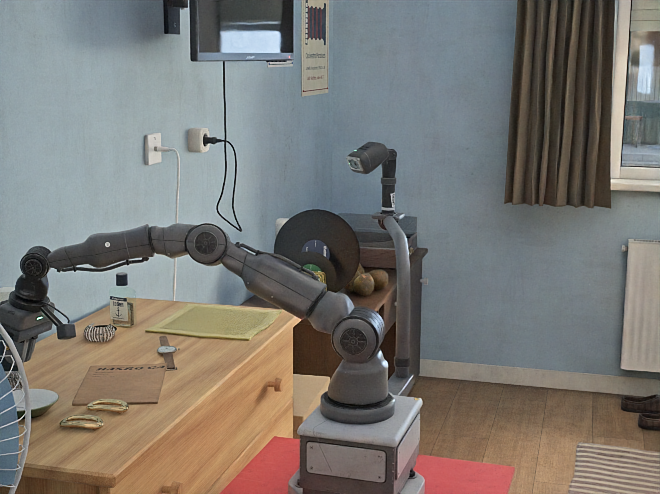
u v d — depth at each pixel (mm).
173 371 1879
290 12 2807
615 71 4095
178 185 2586
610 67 3892
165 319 2222
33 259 1668
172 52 2688
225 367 1904
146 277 2610
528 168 4035
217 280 3114
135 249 1678
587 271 4196
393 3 4197
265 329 2166
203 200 2963
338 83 4325
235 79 3167
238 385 1971
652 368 4114
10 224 1982
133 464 1478
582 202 4009
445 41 4170
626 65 4080
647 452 3606
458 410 4045
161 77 2629
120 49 2395
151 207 2615
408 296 1850
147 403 1703
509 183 4050
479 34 4128
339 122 4357
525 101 3957
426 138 4269
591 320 4231
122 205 2452
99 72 2301
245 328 2158
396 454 1601
